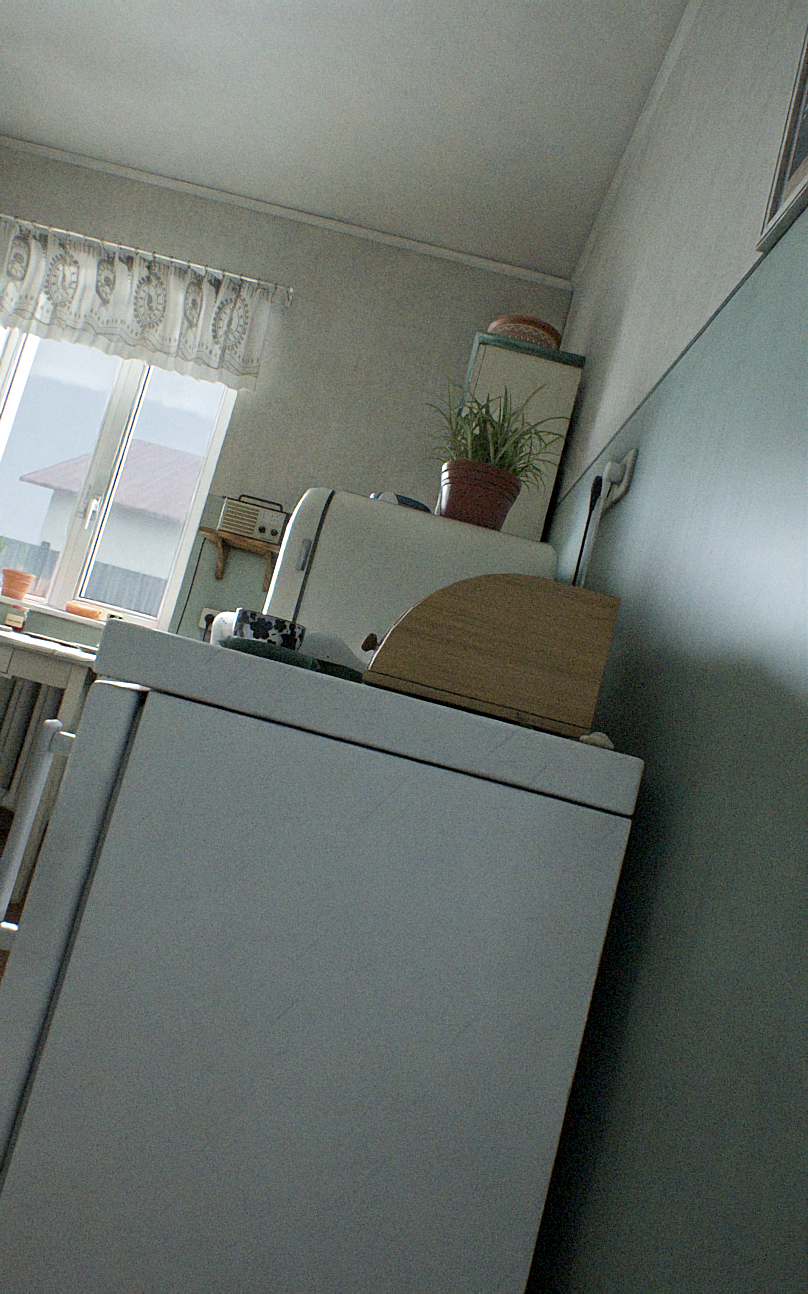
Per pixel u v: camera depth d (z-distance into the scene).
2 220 3.222
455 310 3.323
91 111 3.048
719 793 0.716
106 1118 0.744
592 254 2.985
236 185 3.272
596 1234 0.732
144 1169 0.740
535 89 2.399
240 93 2.743
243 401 3.278
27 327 3.255
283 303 3.320
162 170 3.304
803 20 1.078
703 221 1.351
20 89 3.030
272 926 0.763
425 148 2.771
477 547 1.548
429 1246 0.736
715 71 1.582
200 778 0.776
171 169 3.281
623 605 1.217
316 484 3.245
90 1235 0.734
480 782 0.778
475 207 3.012
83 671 2.382
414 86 2.510
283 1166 0.741
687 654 0.888
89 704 0.783
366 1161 0.742
